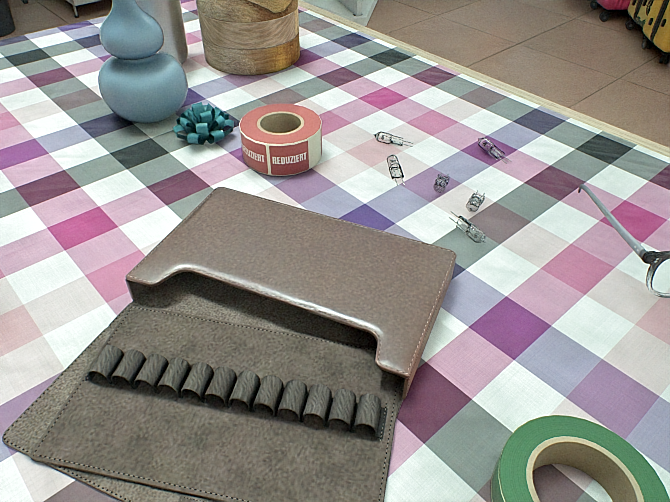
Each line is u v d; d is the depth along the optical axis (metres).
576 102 2.612
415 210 0.488
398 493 0.301
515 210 0.489
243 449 0.314
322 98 0.646
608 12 3.350
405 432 0.328
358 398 0.340
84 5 3.530
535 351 0.374
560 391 0.351
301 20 0.833
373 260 0.402
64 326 0.387
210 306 0.399
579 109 2.560
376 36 0.791
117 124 0.596
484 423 0.333
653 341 0.381
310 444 0.317
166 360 0.350
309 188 0.512
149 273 0.391
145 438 0.319
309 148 0.519
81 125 0.593
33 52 0.733
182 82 0.578
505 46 3.106
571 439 0.298
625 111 2.547
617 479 0.292
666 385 0.355
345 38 0.782
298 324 0.387
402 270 0.394
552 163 0.546
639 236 0.464
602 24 3.360
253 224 0.432
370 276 0.390
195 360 0.360
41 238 0.456
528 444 0.296
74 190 0.506
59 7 3.495
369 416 0.316
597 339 0.382
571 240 0.460
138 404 0.336
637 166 0.543
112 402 0.336
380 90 0.662
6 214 0.479
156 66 0.558
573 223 0.476
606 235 0.465
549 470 0.312
